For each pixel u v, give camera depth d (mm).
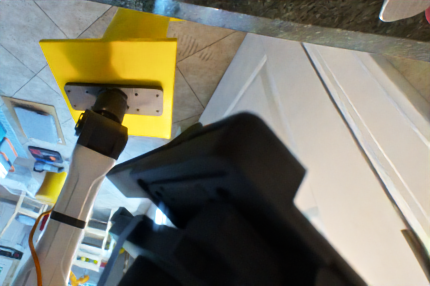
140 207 3337
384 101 367
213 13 224
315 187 473
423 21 197
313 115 524
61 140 2222
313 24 212
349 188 405
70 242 271
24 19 1244
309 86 559
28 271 248
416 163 312
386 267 334
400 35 208
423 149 308
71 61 382
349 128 437
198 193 56
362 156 397
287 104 626
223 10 217
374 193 367
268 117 708
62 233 269
